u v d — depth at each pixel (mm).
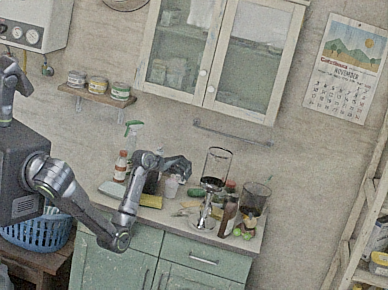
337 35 2151
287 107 2297
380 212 1976
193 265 2128
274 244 2504
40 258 2370
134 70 2409
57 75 2505
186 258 2126
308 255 2481
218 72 2080
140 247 2160
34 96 2568
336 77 2203
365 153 2274
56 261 2380
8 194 1622
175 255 2133
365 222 2002
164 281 2184
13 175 1611
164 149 2489
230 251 2070
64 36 2382
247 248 2043
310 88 2244
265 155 2385
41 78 2530
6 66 1614
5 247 2377
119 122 2496
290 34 1972
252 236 2118
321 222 2416
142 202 2172
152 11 2068
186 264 2134
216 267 2107
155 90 2162
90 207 1753
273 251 2516
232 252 2070
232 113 2116
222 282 2121
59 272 2595
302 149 2337
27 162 1626
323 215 2404
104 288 2279
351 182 2327
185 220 2151
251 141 2300
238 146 2402
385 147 2244
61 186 1602
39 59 2503
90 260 2250
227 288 2125
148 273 2190
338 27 2140
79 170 2630
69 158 2623
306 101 2264
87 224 1791
